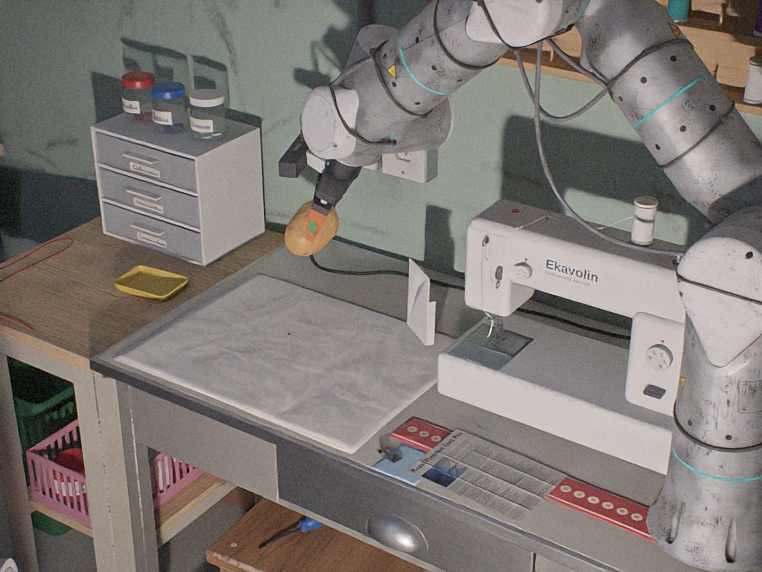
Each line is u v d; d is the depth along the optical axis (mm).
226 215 2298
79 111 2631
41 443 2392
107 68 2534
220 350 1993
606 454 1756
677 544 1566
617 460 1744
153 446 2022
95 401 2090
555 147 2023
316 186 2137
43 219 2842
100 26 2498
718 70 1814
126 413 2021
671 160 1470
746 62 1787
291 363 1958
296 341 2017
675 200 1942
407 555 1785
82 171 2702
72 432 2459
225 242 2317
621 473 1718
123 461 2187
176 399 1894
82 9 2507
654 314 1657
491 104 2059
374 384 1906
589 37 1493
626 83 1466
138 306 2163
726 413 1465
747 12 1759
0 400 2289
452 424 1818
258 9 2256
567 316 2092
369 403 1861
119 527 2228
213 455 1945
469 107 2085
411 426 1813
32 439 2633
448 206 2190
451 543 1722
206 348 1998
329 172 1978
